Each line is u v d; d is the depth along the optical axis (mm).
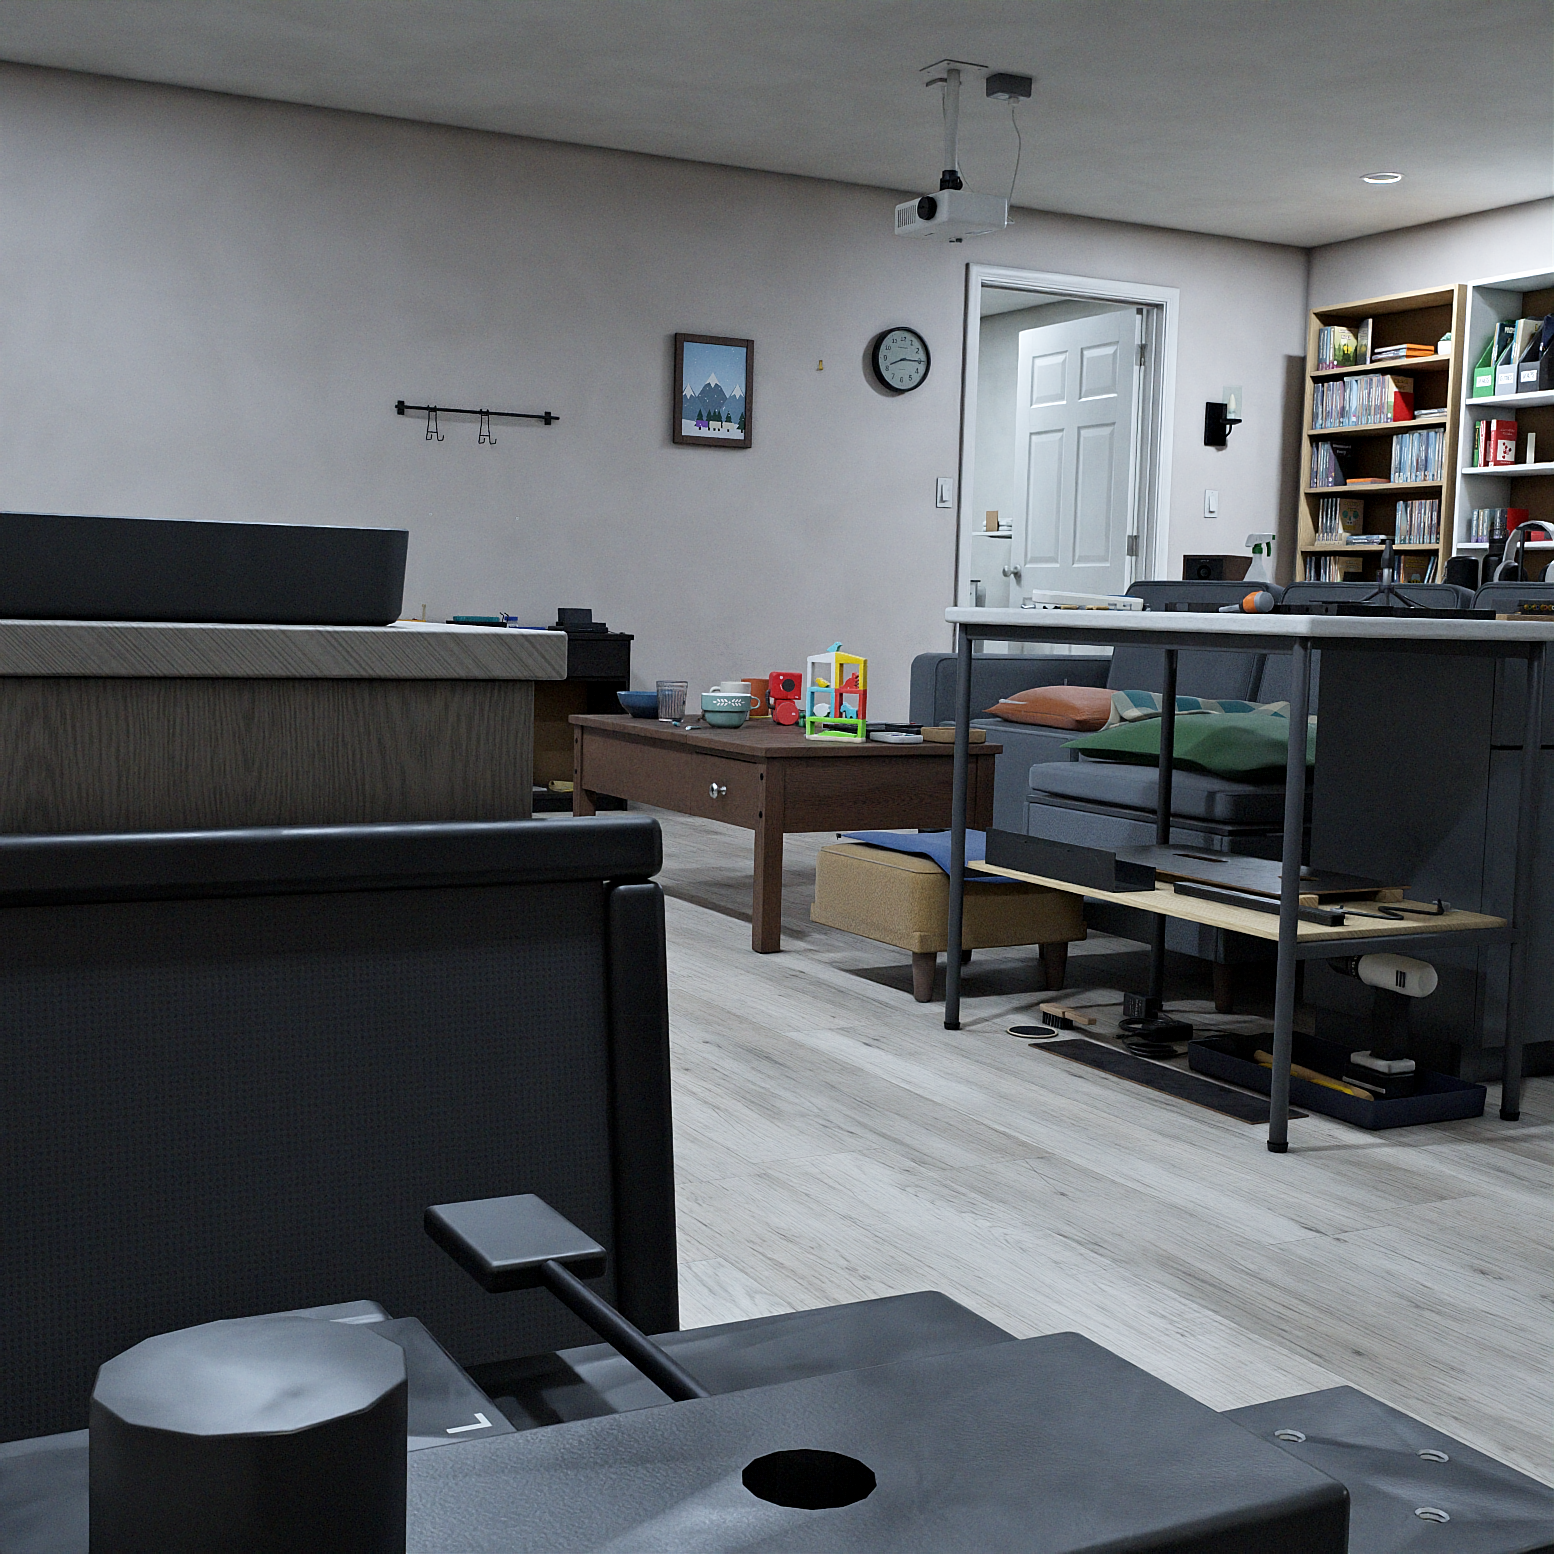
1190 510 8411
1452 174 7108
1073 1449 427
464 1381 580
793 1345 638
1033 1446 428
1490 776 3041
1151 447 8336
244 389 6525
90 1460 339
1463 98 6078
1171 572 8394
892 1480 409
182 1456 326
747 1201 2421
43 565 827
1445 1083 3004
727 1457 418
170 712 826
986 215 5807
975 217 5790
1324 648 3241
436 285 6794
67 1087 792
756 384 7399
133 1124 803
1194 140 6693
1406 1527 456
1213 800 3609
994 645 10790
